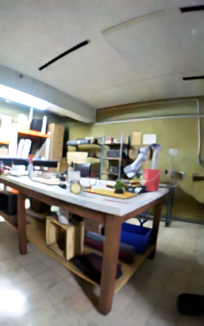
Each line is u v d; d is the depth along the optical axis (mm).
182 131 3104
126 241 1480
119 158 3569
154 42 1678
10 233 1879
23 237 1460
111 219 825
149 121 3554
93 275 1012
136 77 2635
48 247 1376
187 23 1221
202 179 2819
